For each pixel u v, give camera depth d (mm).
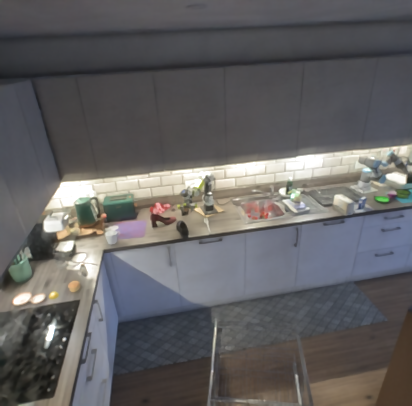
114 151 2210
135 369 2339
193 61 2398
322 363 2319
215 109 2212
